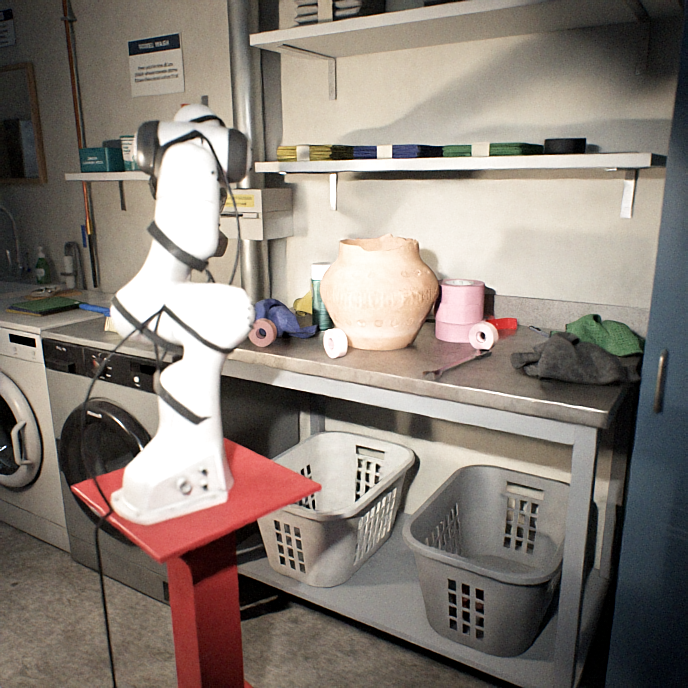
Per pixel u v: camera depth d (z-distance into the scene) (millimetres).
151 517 1080
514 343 1632
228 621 1265
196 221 1083
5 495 2439
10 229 3074
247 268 2166
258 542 2014
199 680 1248
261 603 2034
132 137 2302
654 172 1580
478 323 1556
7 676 1746
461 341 1645
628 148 1598
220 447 1166
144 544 1016
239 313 1070
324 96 2017
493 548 1924
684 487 1262
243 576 2134
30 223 2979
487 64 1733
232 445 1388
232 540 1235
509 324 1786
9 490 2414
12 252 3108
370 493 1759
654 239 1613
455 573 1490
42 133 2787
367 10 1648
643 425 1276
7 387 2192
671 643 1346
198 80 2268
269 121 2148
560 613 1322
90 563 2193
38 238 2972
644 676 1394
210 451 1143
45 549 2342
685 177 1142
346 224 2079
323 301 1603
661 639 1355
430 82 1827
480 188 1819
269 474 1251
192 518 1092
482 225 1840
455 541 1843
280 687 1699
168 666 1776
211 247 1111
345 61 1952
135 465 1129
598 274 1703
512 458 1955
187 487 1112
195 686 1267
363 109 1956
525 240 1785
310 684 1708
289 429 2255
